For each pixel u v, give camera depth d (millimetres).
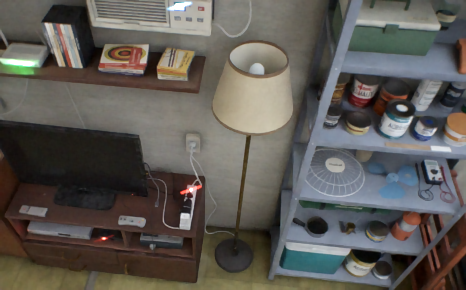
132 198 2170
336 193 1860
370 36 1278
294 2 1491
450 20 1371
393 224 2222
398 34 1264
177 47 1698
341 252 2240
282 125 1560
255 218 2651
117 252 2265
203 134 2089
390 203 1832
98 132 1765
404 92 1556
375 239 2126
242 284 2532
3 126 1806
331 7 1484
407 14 1266
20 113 2119
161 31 1511
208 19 1452
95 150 1855
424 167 1933
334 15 1391
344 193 1861
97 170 1973
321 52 1634
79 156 1905
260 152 2148
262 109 1474
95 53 1700
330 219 2234
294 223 2213
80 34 1548
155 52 1712
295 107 1880
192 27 1484
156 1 1423
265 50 1558
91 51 1673
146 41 1692
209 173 2336
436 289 2137
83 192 2168
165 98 1926
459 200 1866
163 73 1585
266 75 1392
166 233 2042
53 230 2262
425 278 2360
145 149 2233
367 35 1277
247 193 2446
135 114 2031
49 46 1572
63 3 1598
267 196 2447
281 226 2200
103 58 1585
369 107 1678
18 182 2230
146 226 2065
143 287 2507
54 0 1592
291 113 1592
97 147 1836
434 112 1667
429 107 1685
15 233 2254
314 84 1767
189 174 2364
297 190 1807
